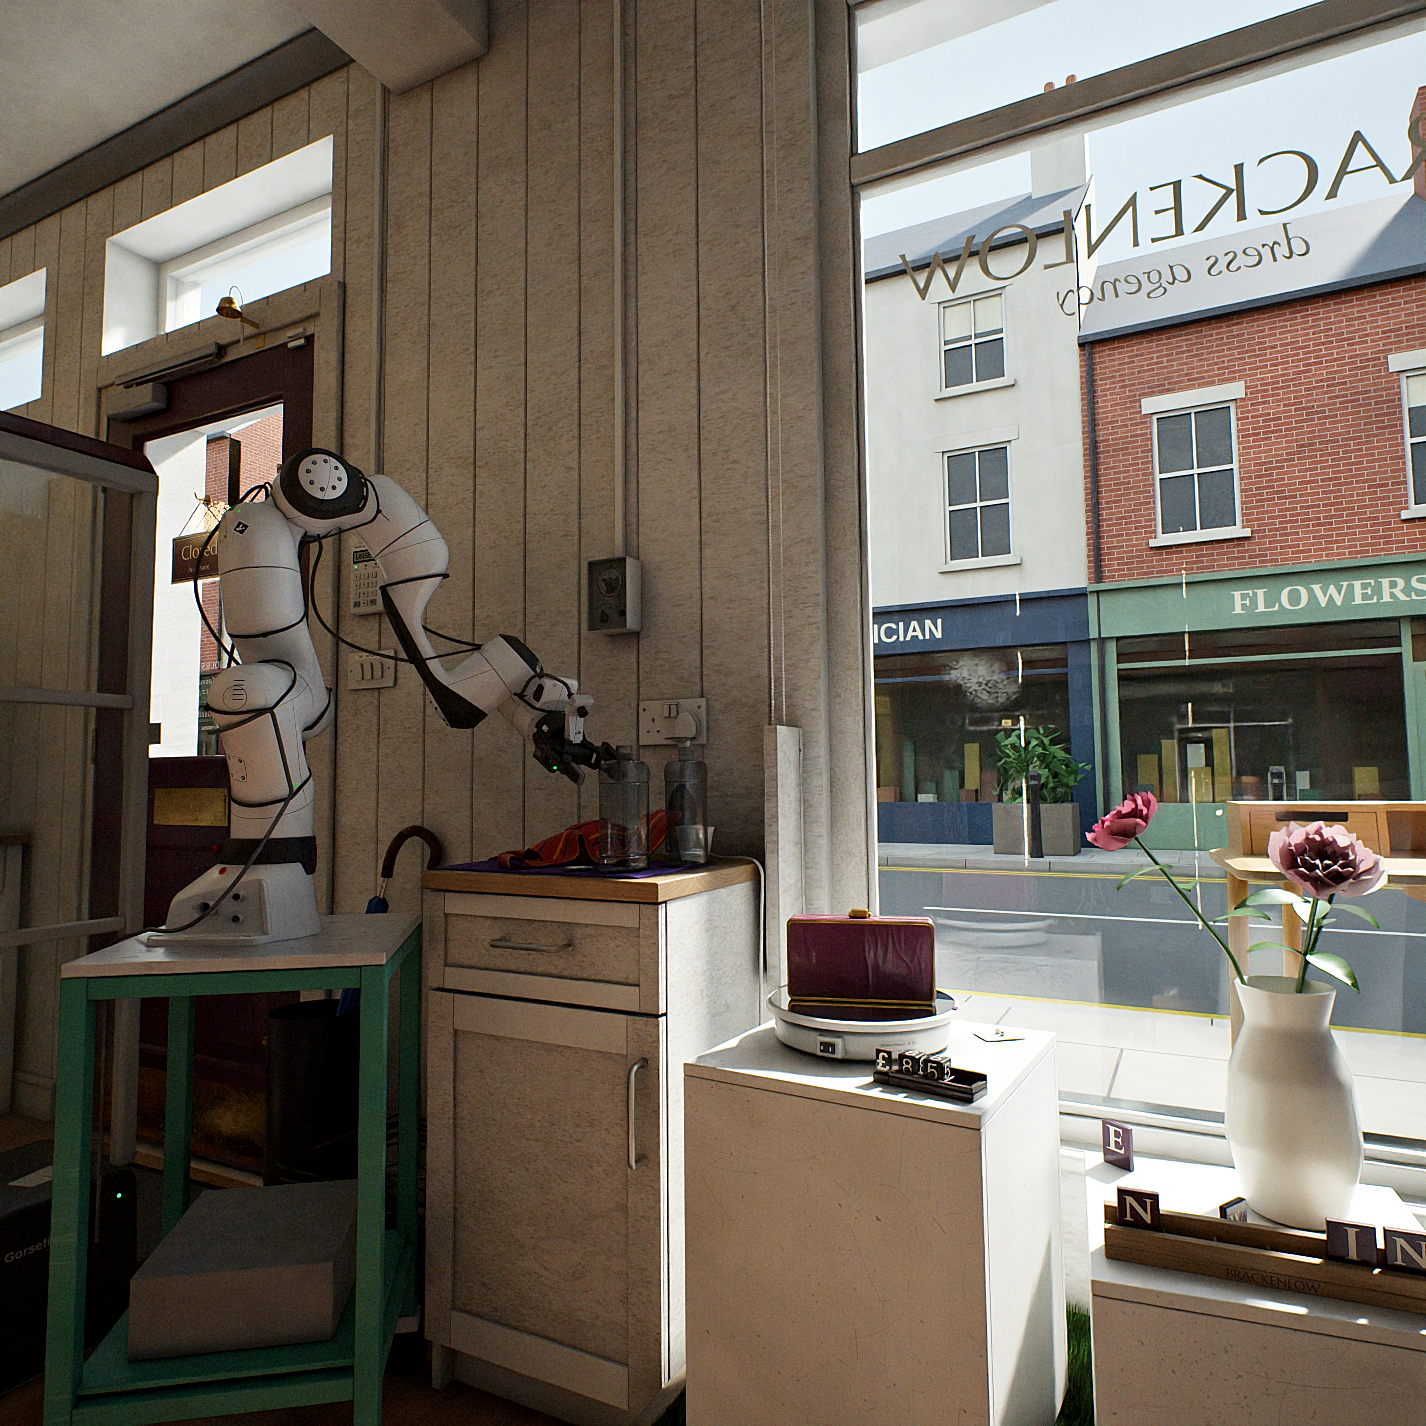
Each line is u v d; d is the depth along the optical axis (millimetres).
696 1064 1135
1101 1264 952
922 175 1703
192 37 2360
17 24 2314
